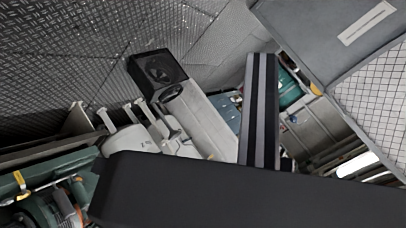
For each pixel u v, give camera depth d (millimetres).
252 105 91
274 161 78
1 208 1248
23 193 983
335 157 3758
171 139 1951
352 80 1651
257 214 61
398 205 59
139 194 67
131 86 1759
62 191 1096
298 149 4764
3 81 1003
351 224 58
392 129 1586
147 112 2023
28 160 1169
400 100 1540
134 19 1176
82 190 1157
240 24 2065
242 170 67
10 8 786
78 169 1350
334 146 4186
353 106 1676
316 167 3937
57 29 944
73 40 1044
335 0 1593
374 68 1575
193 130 2459
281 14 1786
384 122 1575
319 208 60
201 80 2721
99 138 1505
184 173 68
